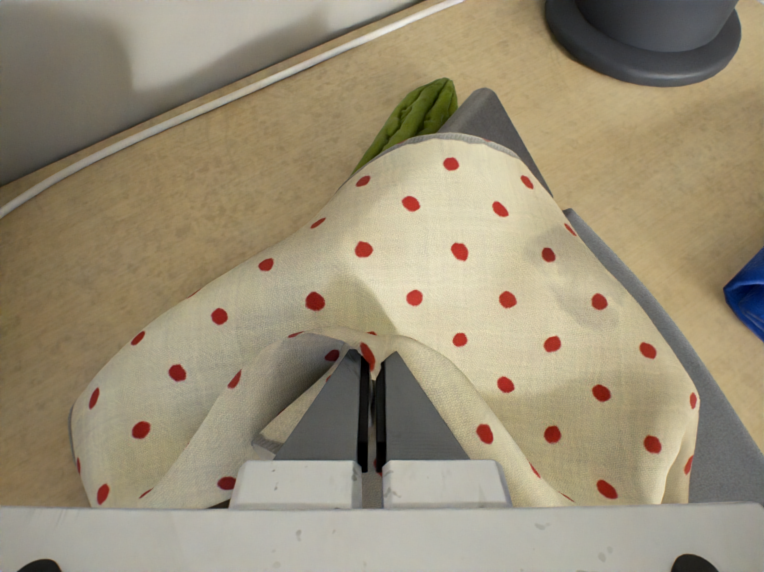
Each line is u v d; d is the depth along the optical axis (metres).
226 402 0.148
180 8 0.248
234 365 0.181
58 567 0.065
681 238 0.244
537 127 0.275
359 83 0.289
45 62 0.231
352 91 0.287
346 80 0.290
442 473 0.092
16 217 0.249
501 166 0.207
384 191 0.191
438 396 0.141
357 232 0.182
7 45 0.217
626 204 0.253
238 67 0.292
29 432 0.202
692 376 0.212
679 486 0.189
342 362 0.129
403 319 0.189
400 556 0.069
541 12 0.318
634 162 0.265
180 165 0.263
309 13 0.291
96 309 0.227
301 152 0.267
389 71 0.294
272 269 0.183
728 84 0.291
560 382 0.195
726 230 0.246
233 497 0.088
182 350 0.183
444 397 0.141
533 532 0.073
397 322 0.189
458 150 0.201
